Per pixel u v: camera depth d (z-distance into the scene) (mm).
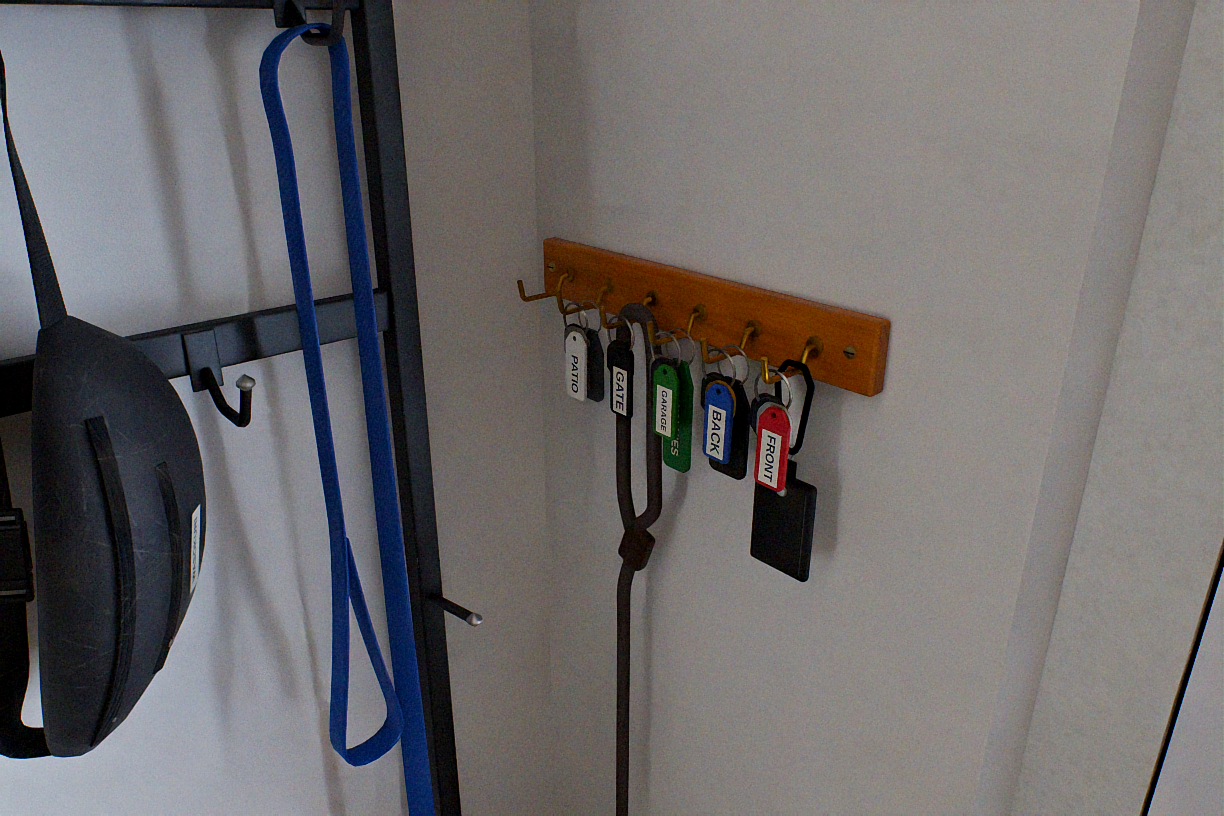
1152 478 473
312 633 681
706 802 740
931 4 431
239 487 608
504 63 651
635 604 744
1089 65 387
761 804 686
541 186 695
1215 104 410
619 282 634
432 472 713
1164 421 461
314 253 596
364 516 682
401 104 607
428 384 687
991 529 479
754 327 546
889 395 506
